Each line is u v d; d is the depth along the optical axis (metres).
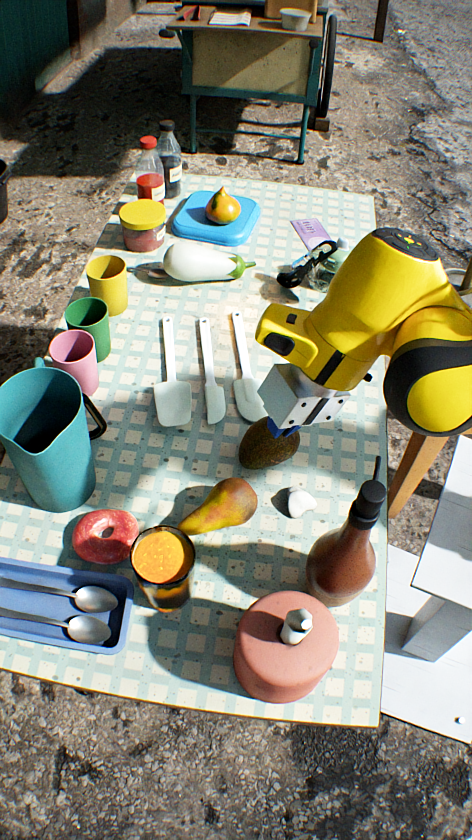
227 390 1.031
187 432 0.978
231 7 2.179
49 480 0.782
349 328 0.613
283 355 0.657
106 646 0.764
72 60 3.808
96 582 0.810
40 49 3.291
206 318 1.120
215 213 1.242
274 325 0.652
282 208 1.361
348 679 0.752
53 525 0.872
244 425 0.990
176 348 1.084
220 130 2.765
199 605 0.810
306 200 1.388
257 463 0.909
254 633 0.673
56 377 0.810
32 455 0.718
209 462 0.946
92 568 0.835
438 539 1.011
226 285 1.189
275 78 2.457
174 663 0.760
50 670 0.743
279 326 0.652
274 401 0.699
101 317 1.049
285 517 0.895
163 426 0.983
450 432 0.551
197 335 1.105
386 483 0.934
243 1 2.145
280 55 2.357
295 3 1.988
